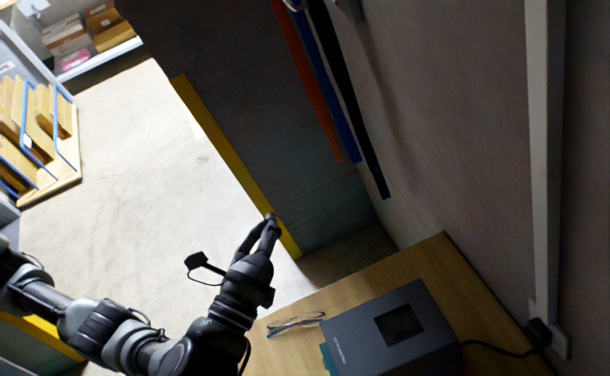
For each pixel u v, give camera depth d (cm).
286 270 235.2
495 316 99.2
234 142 183.1
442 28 59.6
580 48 38.2
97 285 266.0
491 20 48.2
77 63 395.0
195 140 320.4
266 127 183.3
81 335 87.8
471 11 50.9
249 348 67.5
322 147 197.9
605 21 34.3
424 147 94.7
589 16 35.5
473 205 84.8
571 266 60.4
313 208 219.0
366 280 113.1
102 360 86.4
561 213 55.6
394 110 101.4
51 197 328.8
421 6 62.0
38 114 341.3
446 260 110.2
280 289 229.5
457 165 81.6
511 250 78.4
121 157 333.3
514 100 52.2
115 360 82.3
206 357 62.6
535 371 90.8
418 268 111.0
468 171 78.0
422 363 85.9
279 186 204.2
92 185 323.4
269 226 74.2
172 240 270.3
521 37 44.9
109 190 314.7
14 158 323.0
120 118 364.6
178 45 153.3
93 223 299.2
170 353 64.6
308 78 147.9
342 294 112.7
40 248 299.4
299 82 175.2
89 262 279.0
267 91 173.5
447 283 106.7
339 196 219.2
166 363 63.5
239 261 69.7
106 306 90.2
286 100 178.4
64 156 344.4
